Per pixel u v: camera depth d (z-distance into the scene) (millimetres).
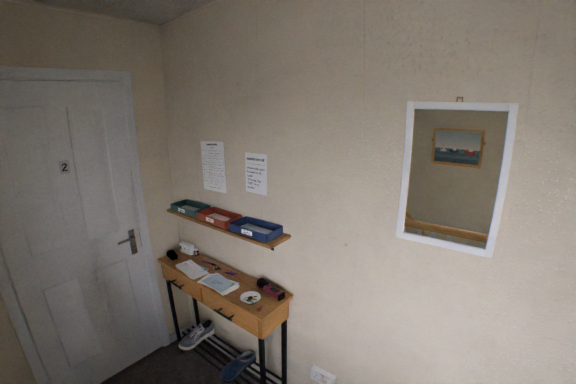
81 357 1619
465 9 756
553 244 736
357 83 1036
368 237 1145
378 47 954
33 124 1287
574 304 723
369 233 1138
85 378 1647
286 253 1453
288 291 1503
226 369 1655
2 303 1263
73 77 1383
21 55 1190
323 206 1253
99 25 1441
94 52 1453
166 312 2114
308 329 1471
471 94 805
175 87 1759
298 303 1476
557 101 667
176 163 1924
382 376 1230
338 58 1059
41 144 1332
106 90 1550
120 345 1831
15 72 1174
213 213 1714
